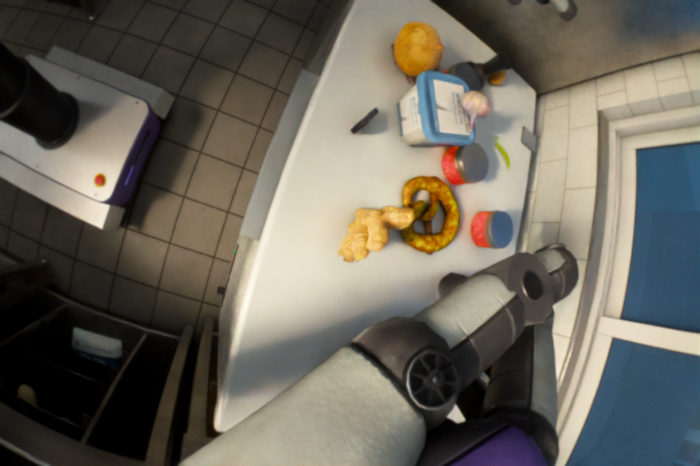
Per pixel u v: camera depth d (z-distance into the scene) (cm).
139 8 95.5
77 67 74.2
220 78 115.5
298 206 45.8
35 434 22.3
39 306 70.6
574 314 61.1
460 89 47.6
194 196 112.7
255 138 123.4
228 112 117.8
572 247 67.3
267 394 43.3
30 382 39.5
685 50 38.6
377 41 51.7
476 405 16.6
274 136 45.6
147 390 89.2
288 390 7.6
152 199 105.0
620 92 61.3
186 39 107.4
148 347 90.7
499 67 54.2
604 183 65.5
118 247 98.6
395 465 5.6
